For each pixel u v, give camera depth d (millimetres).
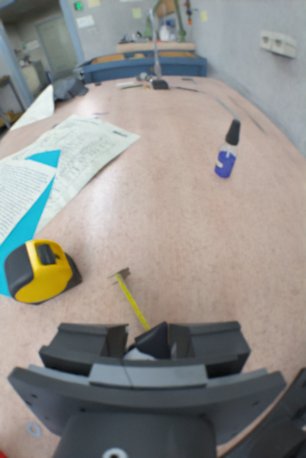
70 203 284
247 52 327
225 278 175
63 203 286
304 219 174
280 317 128
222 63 529
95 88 626
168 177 272
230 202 224
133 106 445
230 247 192
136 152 320
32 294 172
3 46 1562
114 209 259
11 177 356
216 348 53
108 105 479
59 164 321
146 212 245
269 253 171
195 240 208
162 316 172
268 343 119
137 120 391
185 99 433
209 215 221
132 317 178
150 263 207
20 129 533
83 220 260
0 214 307
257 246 181
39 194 307
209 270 185
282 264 158
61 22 2950
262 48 245
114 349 88
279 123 332
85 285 209
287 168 230
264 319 135
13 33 2928
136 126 375
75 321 187
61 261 181
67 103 573
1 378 156
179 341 87
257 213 204
